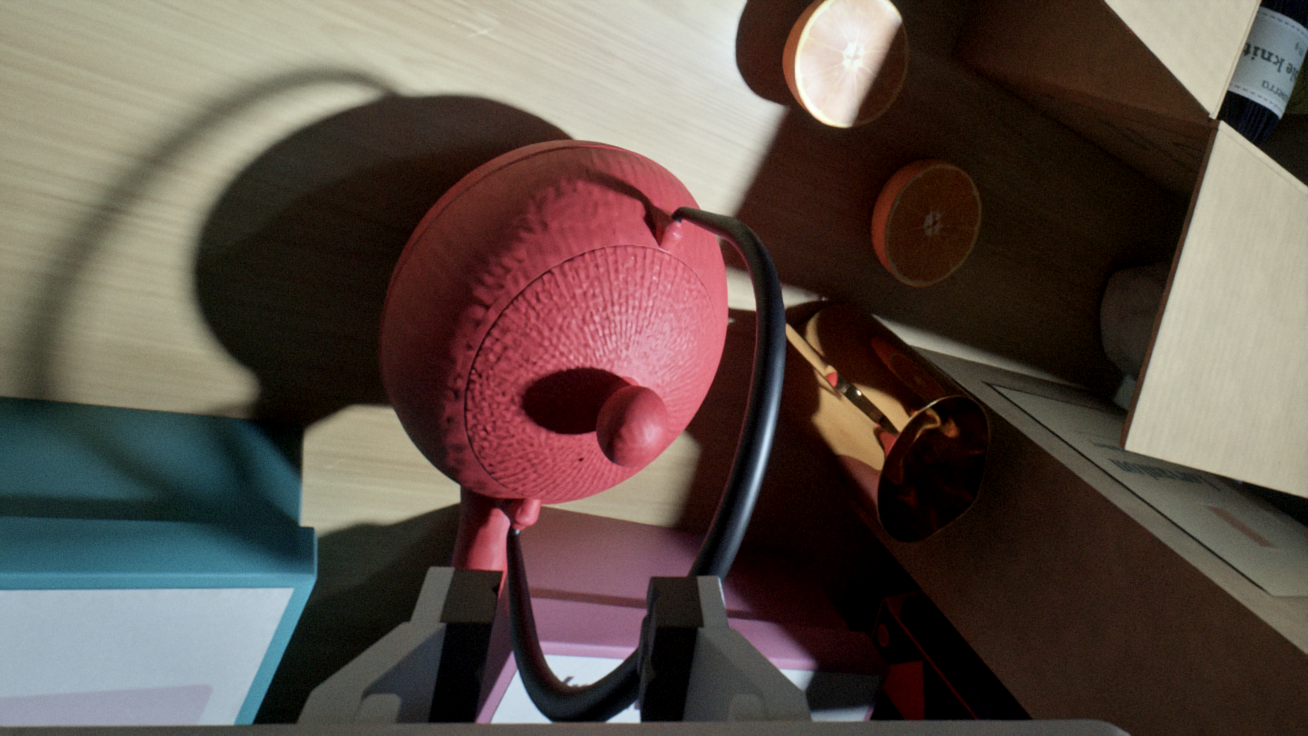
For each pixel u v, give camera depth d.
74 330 0.272
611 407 0.233
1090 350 0.583
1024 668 0.363
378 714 0.119
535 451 0.244
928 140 0.470
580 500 0.380
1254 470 0.363
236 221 0.292
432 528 0.345
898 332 0.477
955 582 0.404
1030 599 0.375
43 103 0.260
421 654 0.134
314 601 0.323
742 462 0.193
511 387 0.240
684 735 0.116
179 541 0.234
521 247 0.253
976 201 0.452
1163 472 0.447
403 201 0.322
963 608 0.395
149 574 0.220
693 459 0.411
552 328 0.244
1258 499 0.488
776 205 0.419
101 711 0.218
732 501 0.190
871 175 0.451
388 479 0.332
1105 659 0.343
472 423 0.242
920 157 0.469
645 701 0.147
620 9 0.360
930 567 0.418
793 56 0.378
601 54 0.358
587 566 0.345
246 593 0.233
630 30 0.363
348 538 0.327
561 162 0.284
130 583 0.218
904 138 0.460
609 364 0.248
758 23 0.399
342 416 0.320
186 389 0.291
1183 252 0.320
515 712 0.283
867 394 0.376
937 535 0.423
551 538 0.350
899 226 0.425
